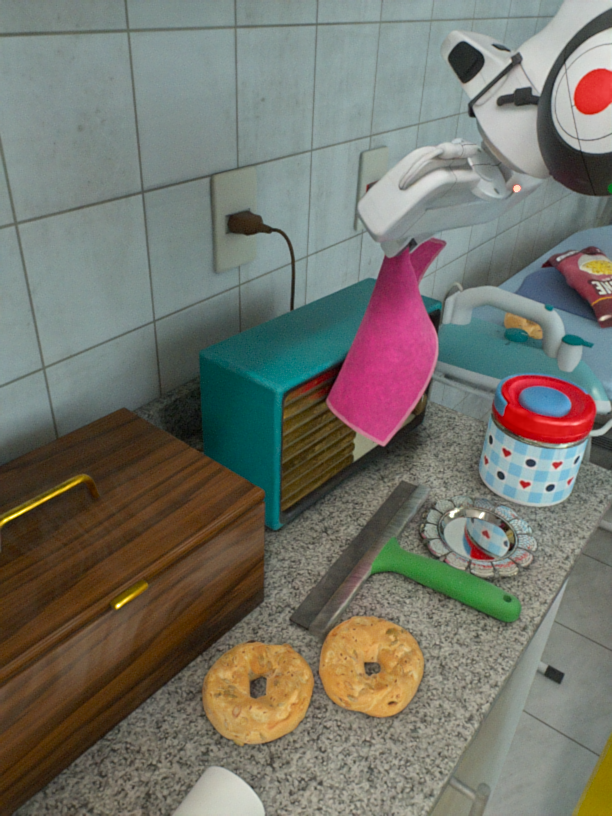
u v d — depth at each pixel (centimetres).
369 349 66.8
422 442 90.3
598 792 84.8
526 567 70.6
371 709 55.6
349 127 97.3
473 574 69.4
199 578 56.0
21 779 48.1
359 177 103.4
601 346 116.9
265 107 82.0
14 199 60.4
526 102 47.8
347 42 90.2
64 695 48.3
